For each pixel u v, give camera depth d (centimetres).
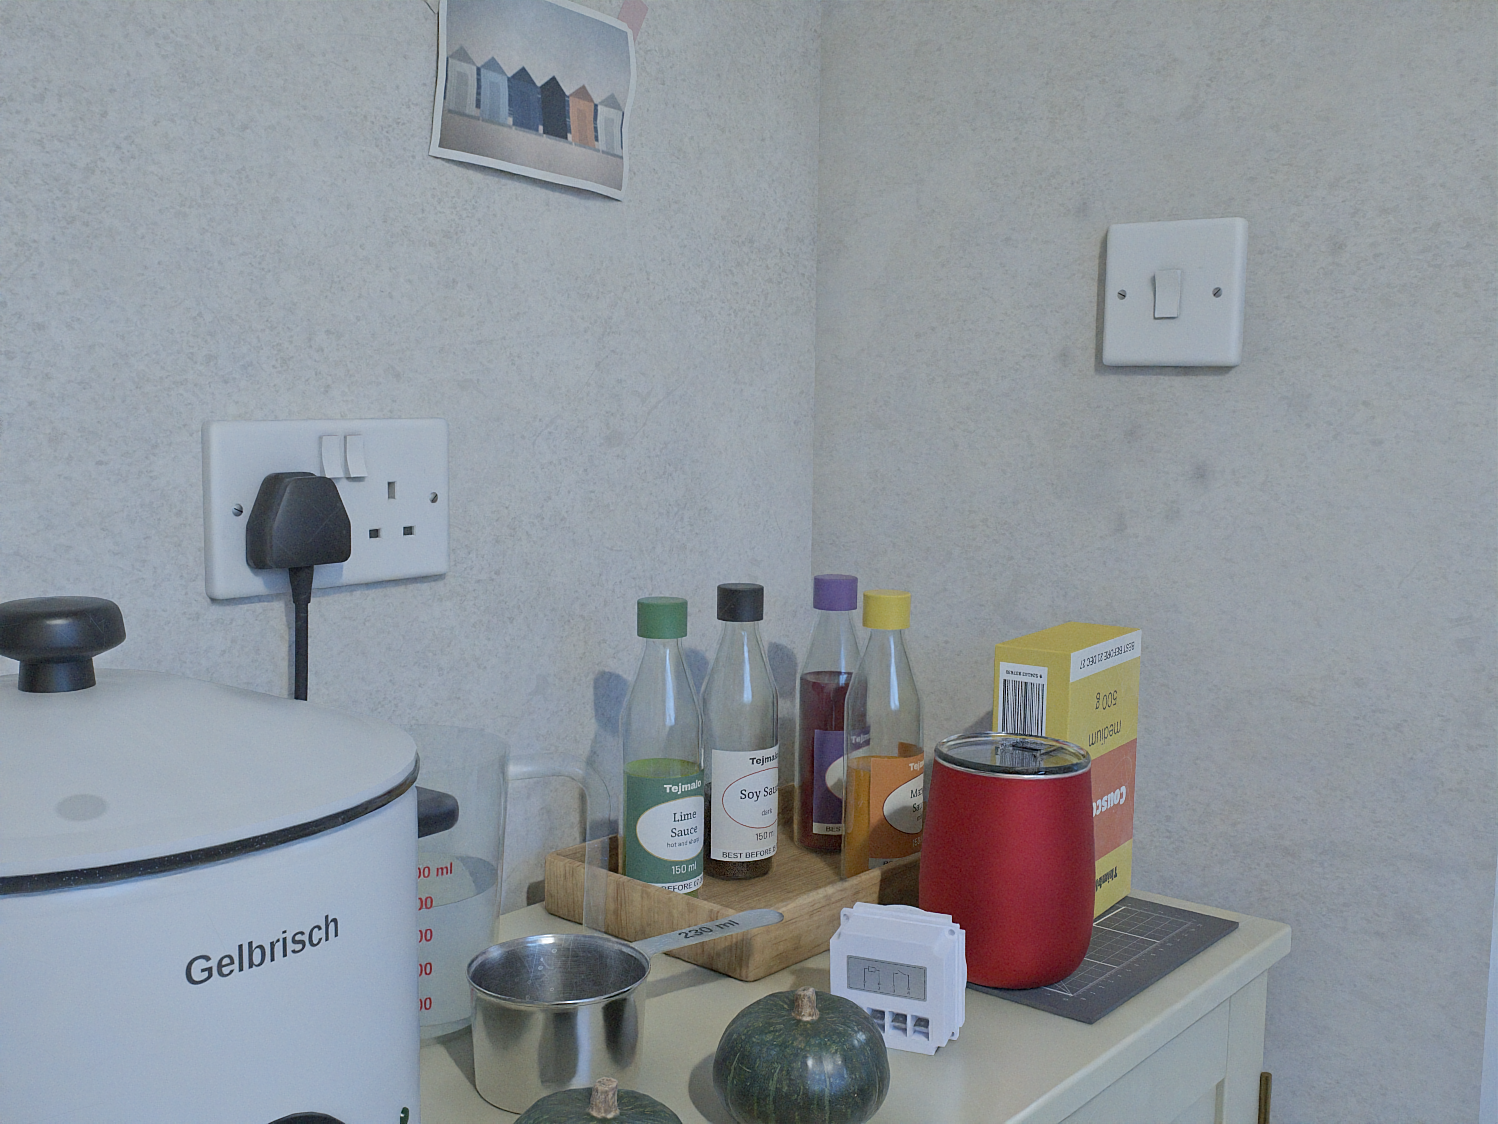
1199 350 93.2
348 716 57.2
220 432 75.0
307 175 78.7
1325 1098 93.0
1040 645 85.8
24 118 67.6
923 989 71.5
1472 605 85.6
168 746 47.8
